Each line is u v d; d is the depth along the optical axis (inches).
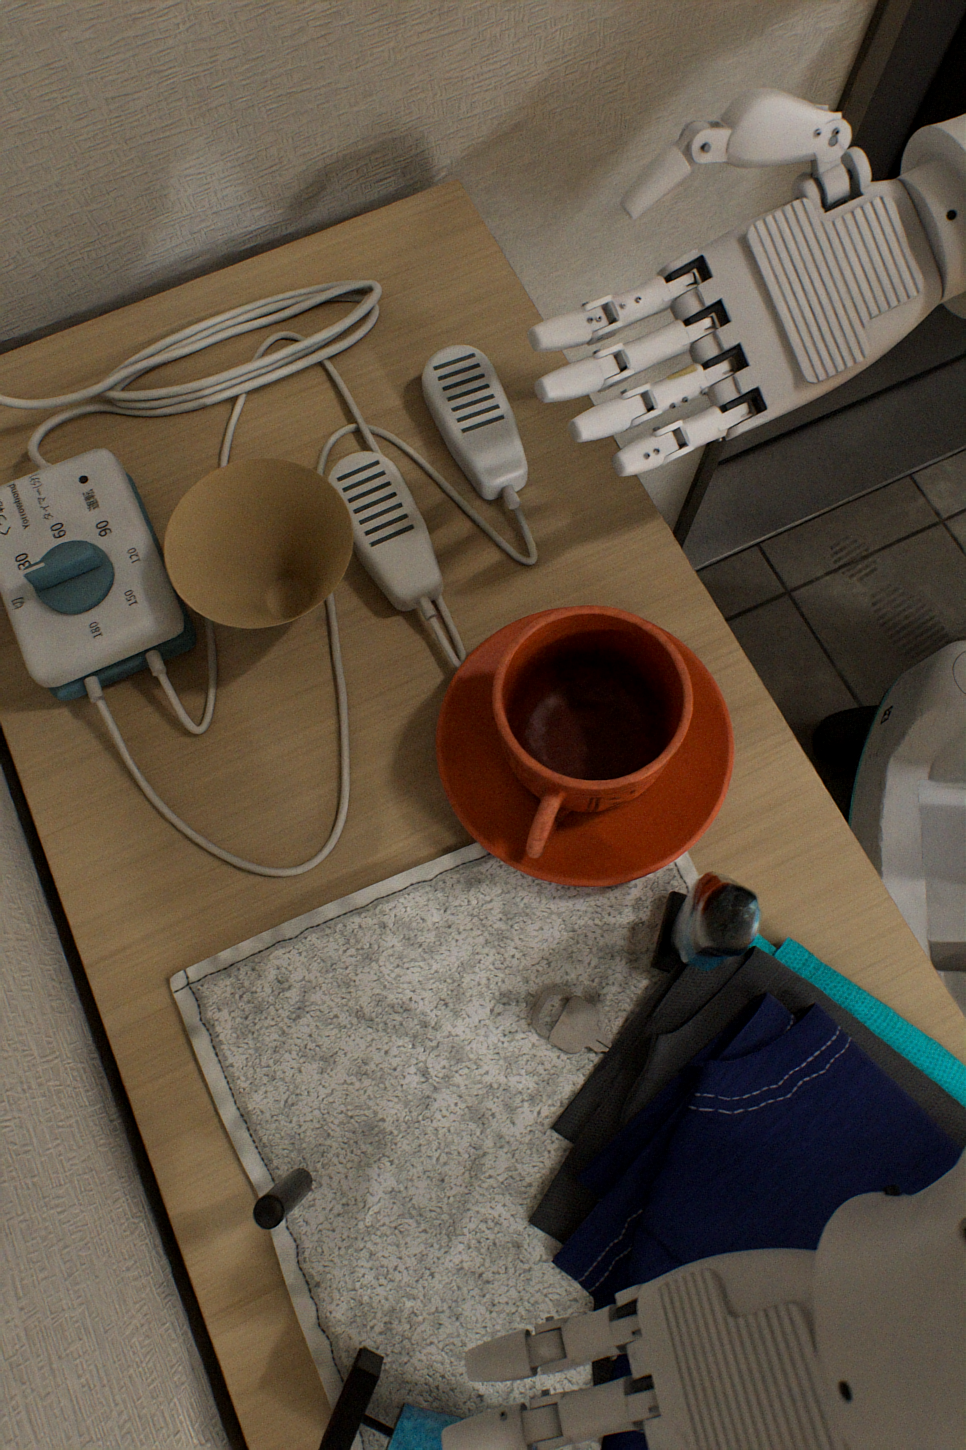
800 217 14.83
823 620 58.91
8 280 20.50
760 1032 15.12
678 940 14.37
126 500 17.91
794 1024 15.15
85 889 17.32
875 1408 7.36
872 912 17.01
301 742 18.09
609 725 17.34
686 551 60.25
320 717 18.24
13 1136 13.21
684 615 18.76
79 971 17.93
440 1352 14.94
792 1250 10.13
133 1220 15.54
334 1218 15.52
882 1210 8.41
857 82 26.36
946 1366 6.79
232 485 17.29
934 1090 15.21
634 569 19.07
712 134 13.90
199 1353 15.70
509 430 19.06
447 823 17.59
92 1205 14.47
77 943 17.04
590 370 15.14
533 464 19.81
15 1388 10.90
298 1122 15.96
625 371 15.49
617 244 28.44
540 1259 15.30
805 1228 14.26
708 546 60.34
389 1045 16.30
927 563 59.95
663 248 29.59
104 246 20.80
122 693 18.43
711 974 15.81
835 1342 7.87
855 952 16.81
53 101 17.63
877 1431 7.36
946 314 56.91
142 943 17.03
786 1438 9.07
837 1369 7.78
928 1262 7.10
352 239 21.59
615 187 26.24
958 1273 6.80
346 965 16.70
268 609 18.85
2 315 21.21
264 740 18.11
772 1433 9.21
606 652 16.86
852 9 24.32
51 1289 12.45
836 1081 14.80
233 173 20.62
